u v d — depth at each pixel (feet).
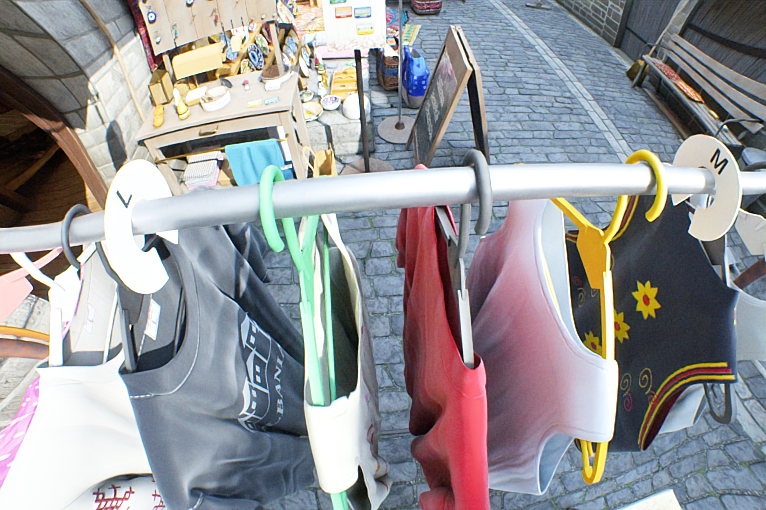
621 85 10.531
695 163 0.744
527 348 1.322
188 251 1.262
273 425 1.968
